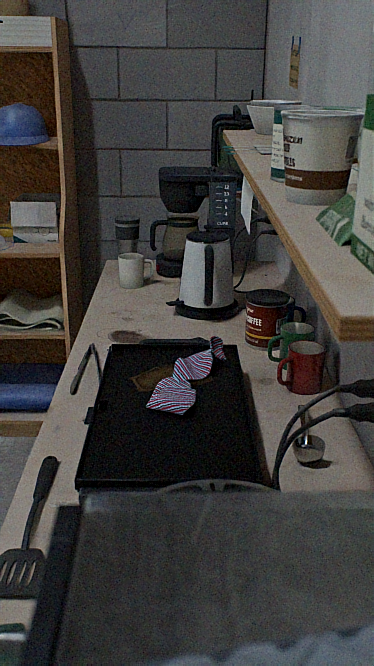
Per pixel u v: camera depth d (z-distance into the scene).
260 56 2.756
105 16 2.693
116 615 0.265
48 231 2.780
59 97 2.533
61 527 0.321
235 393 1.259
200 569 0.289
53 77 2.769
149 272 2.242
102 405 1.285
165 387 1.256
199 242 1.774
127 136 2.869
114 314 1.858
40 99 2.801
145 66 2.764
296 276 1.965
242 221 3.014
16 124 2.570
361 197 0.563
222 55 2.753
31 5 2.674
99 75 2.776
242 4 2.682
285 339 1.500
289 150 0.792
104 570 0.288
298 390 1.409
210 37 2.726
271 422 1.301
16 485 2.649
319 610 0.268
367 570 0.290
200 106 2.826
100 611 0.267
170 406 1.171
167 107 2.835
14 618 0.833
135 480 0.980
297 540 0.308
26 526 0.975
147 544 0.304
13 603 0.856
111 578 0.284
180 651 0.249
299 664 0.230
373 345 1.174
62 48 2.581
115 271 2.249
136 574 0.286
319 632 0.246
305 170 0.785
